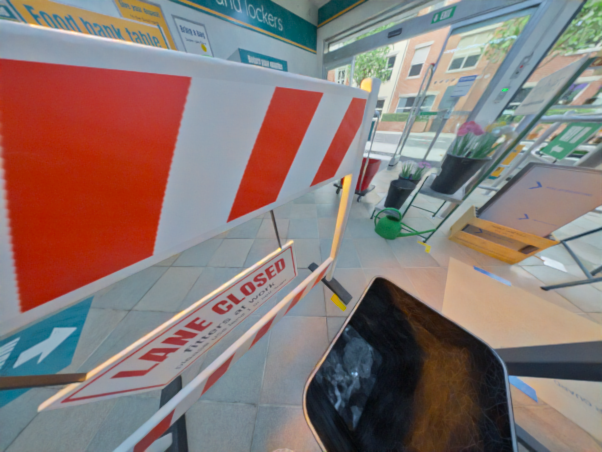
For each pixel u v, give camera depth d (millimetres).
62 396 149
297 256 1095
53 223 89
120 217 111
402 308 385
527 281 862
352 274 956
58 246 95
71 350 640
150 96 93
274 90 145
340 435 307
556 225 773
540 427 445
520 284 848
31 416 484
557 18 1429
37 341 668
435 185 984
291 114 172
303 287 569
